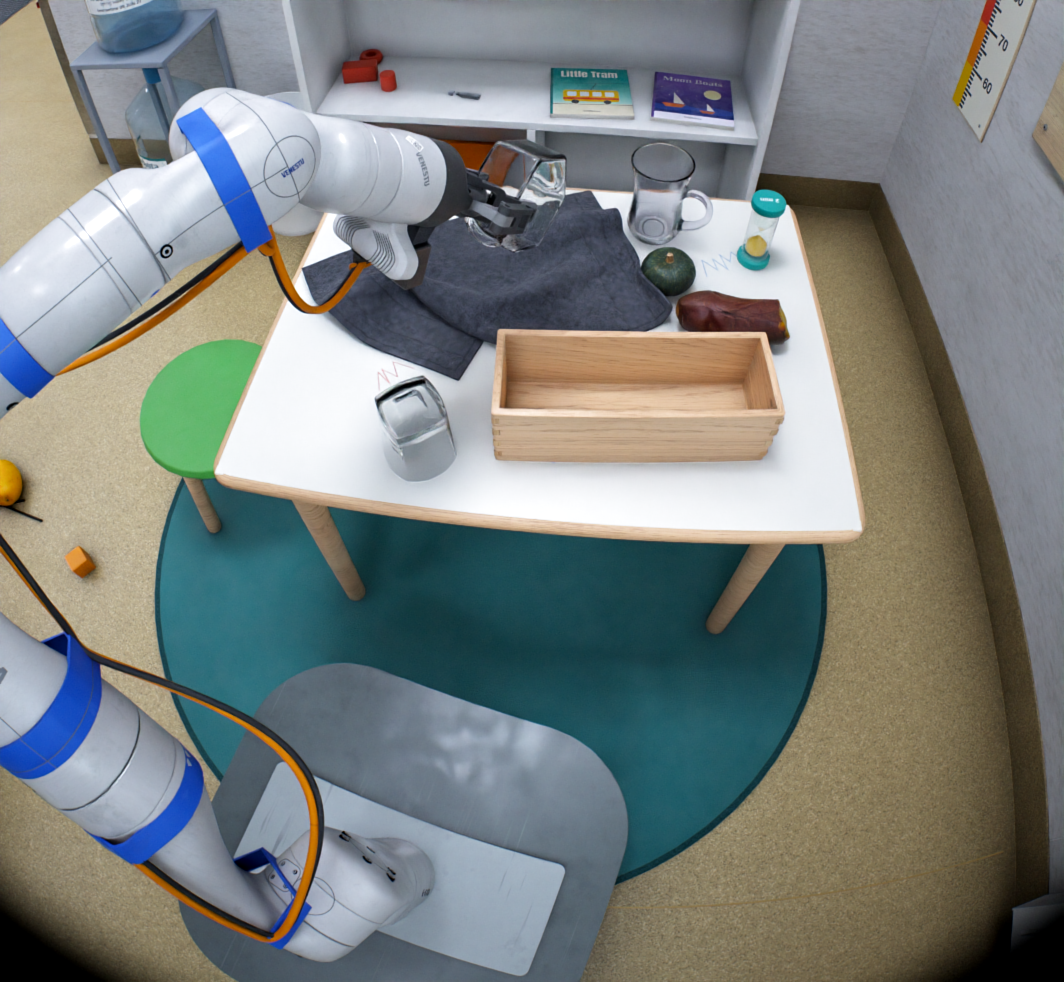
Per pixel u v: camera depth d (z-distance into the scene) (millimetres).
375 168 474
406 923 487
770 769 841
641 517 675
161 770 275
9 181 1945
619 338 739
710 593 1075
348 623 1030
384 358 828
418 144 523
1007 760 772
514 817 598
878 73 1565
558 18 1554
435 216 556
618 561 1125
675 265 884
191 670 937
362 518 1180
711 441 691
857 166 1754
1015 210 1117
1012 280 1113
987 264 1208
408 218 535
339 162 454
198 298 1584
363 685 712
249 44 1686
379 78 1575
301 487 693
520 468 719
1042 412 969
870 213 1827
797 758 850
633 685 959
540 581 1099
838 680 942
